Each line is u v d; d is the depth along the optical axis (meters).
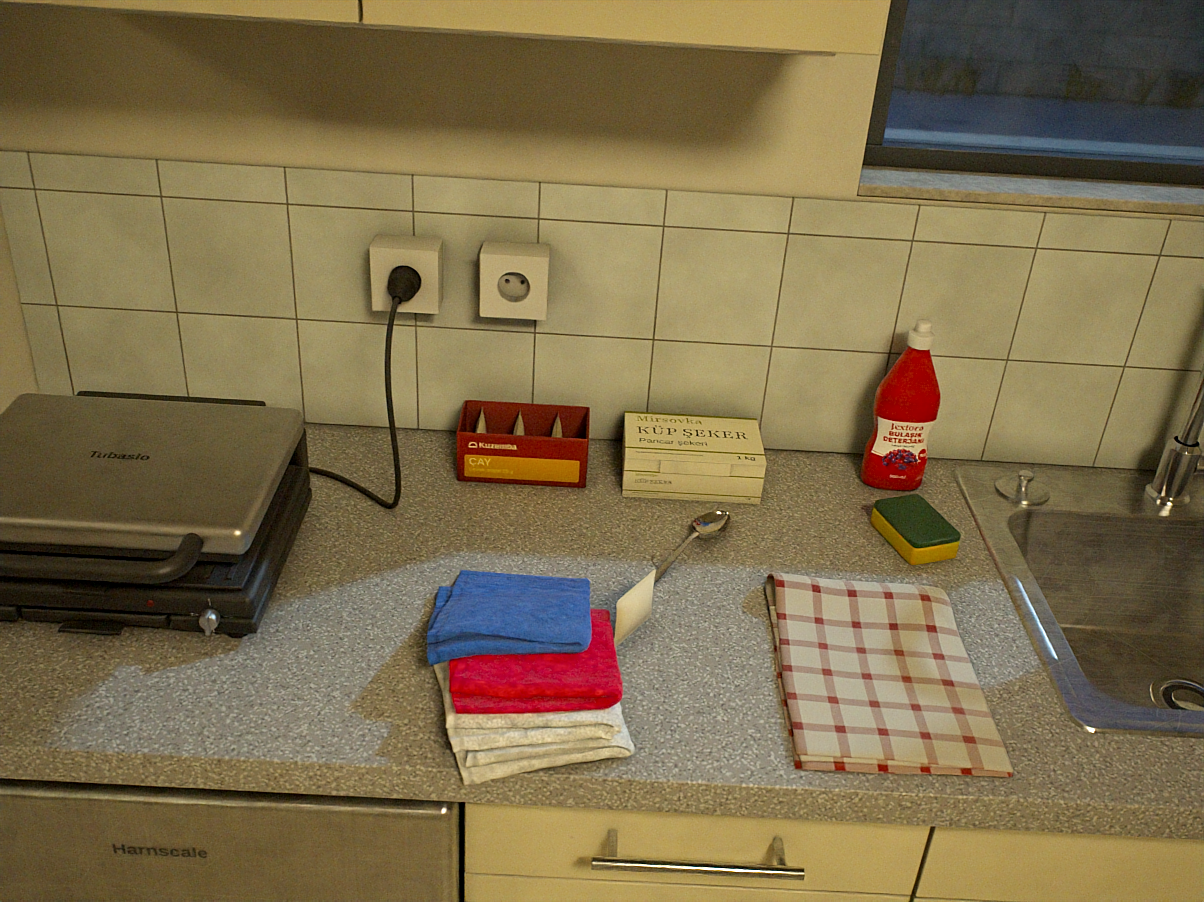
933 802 1.045
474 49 1.306
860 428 1.536
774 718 1.114
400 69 1.318
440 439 1.530
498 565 1.299
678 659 1.180
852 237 1.403
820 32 1.001
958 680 1.168
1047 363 1.484
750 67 1.311
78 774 1.045
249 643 1.164
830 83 1.318
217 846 1.089
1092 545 1.480
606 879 1.168
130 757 1.033
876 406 1.439
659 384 1.508
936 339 1.469
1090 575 1.499
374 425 1.545
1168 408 1.513
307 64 1.317
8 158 1.371
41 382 1.520
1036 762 1.083
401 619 1.209
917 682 1.161
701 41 1.007
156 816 1.070
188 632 1.173
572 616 1.132
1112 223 1.390
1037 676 1.188
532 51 1.306
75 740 1.040
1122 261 1.413
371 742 1.058
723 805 1.051
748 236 1.405
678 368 1.496
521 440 1.412
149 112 1.347
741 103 1.331
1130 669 1.469
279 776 1.042
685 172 1.373
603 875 1.160
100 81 1.330
